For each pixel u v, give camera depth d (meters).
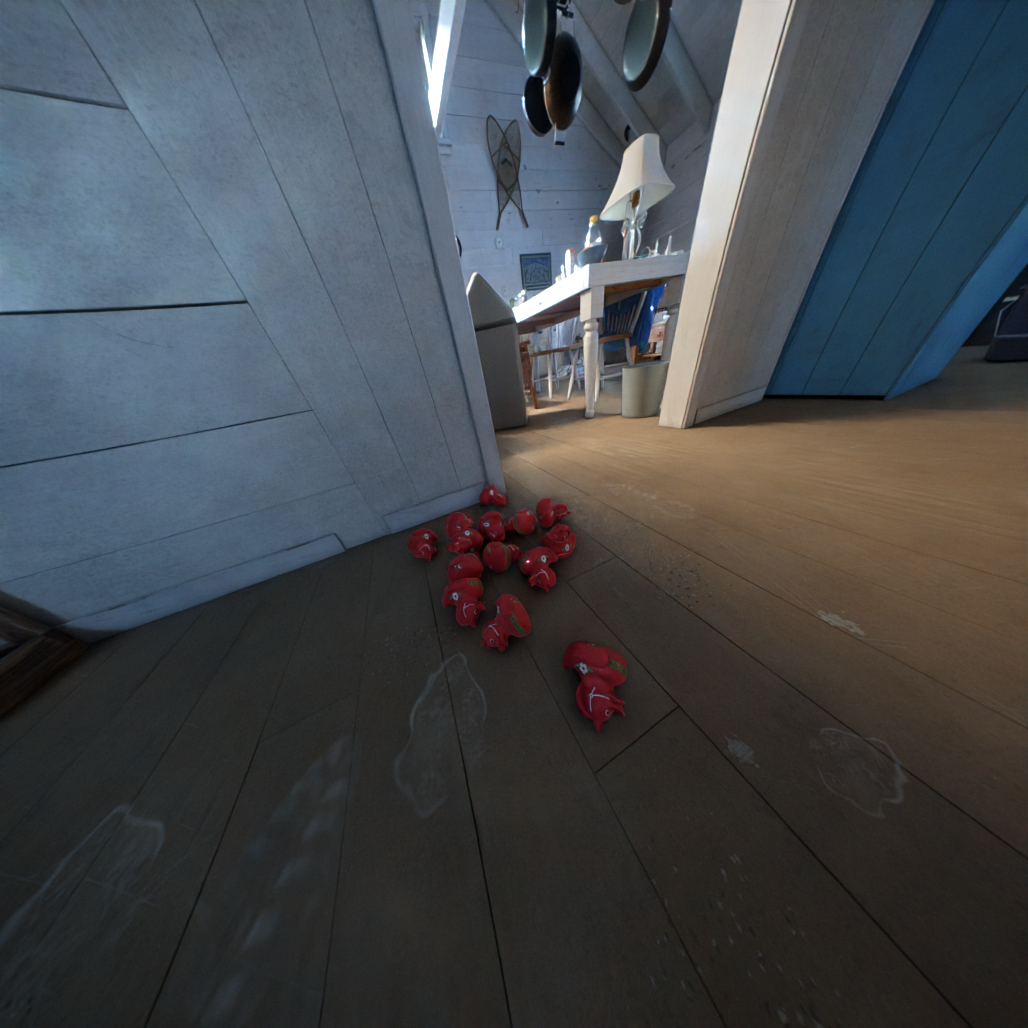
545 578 0.484
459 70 3.090
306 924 0.235
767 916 0.205
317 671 0.438
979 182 0.788
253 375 0.515
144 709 0.438
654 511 0.663
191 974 0.229
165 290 0.432
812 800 0.245
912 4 0.749
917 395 1.020
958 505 0.518
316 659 0.458
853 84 0.777
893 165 0.878
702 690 0.325
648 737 0.296
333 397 0.583
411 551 0.652
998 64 0.739
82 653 0.581
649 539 0.576
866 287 0.983
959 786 0.243
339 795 0.300
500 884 0.233
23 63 0.333
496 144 3.468
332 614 0.545
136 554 0.568
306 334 0.520
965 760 0.254
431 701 0.366
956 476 0.590
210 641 0.541
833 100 0.772
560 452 1.174
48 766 0.392
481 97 3.243
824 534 0.508
